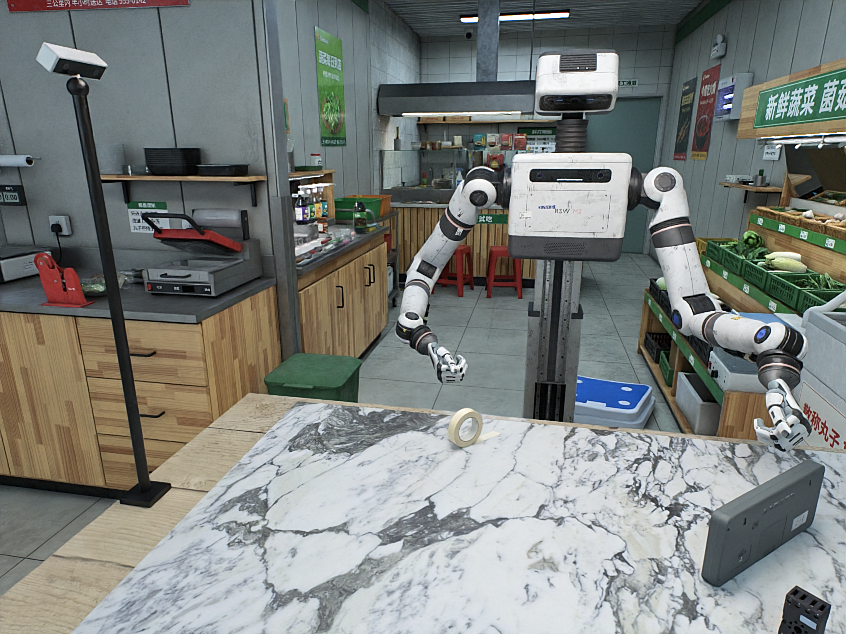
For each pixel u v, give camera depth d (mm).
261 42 2208
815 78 2508
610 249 1401
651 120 7332
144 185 2489
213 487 1010
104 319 1997
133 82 2364
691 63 6147
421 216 5852
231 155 2366
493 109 5549
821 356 1884
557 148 1420
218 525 908
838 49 3099
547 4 5887
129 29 2303
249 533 888
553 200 1388
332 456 1110
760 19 4251
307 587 778
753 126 3191
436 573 803
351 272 3365
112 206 2552
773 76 3937
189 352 1963
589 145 7567
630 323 4653
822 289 2353
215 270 2128
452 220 1522
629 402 2911
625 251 7861
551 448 1139
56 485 2359
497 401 3204
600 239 1396
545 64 1331
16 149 2569
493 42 5525
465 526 903
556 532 889
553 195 1384
